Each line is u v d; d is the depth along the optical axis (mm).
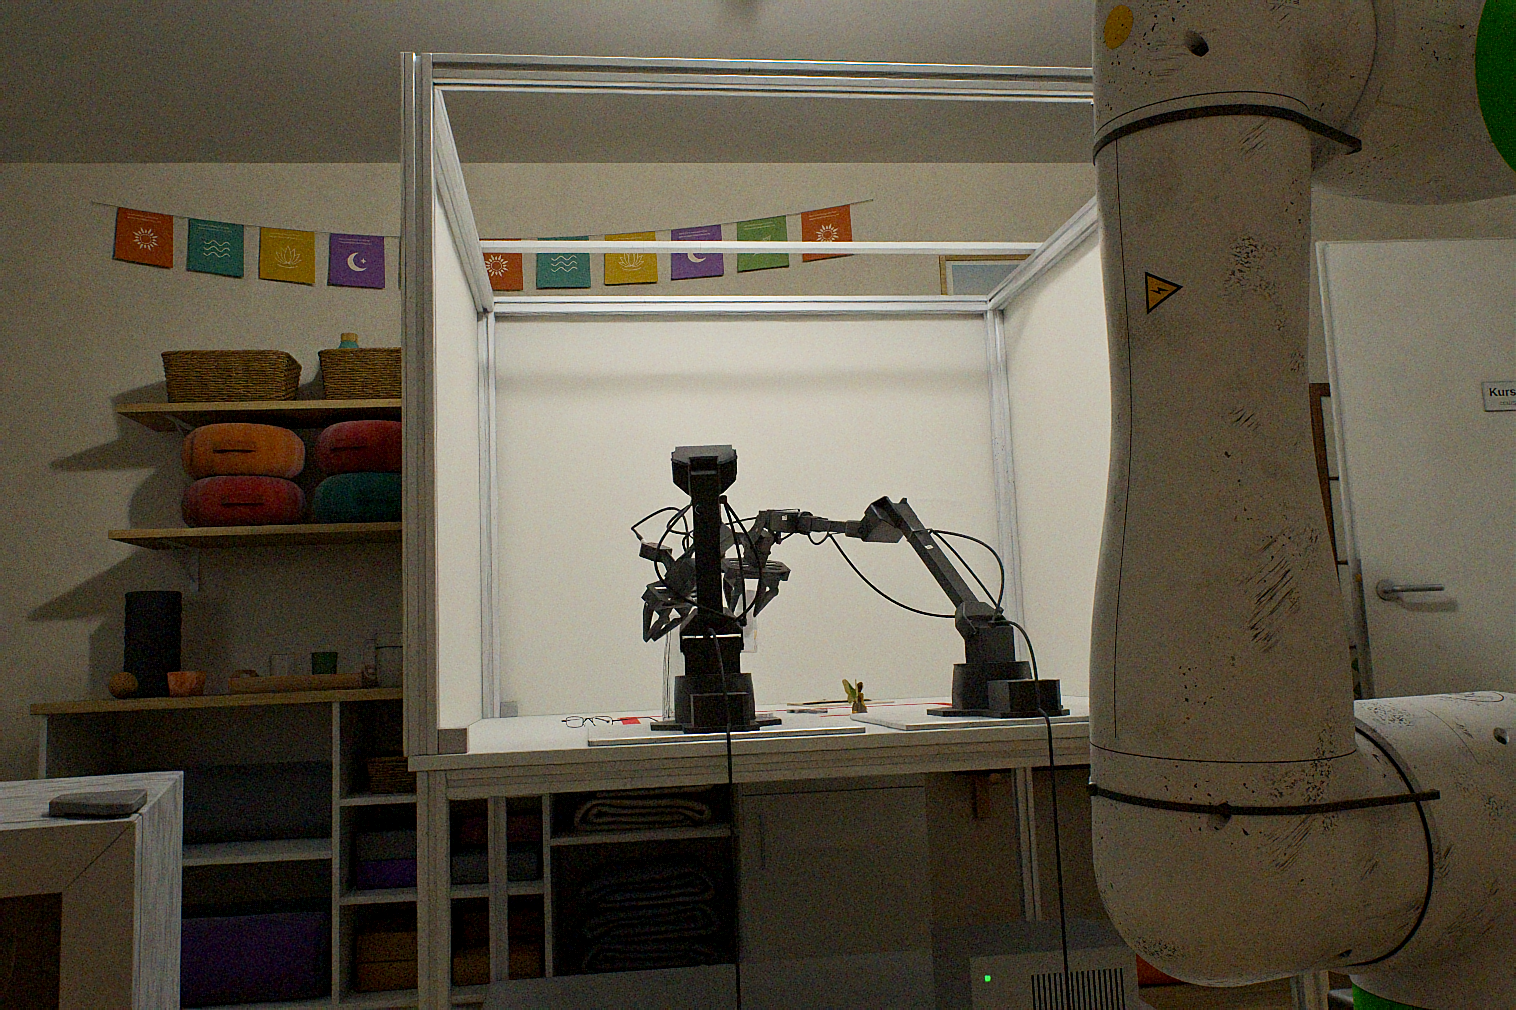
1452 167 678
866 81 1956
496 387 3115
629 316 3183
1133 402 621
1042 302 2992
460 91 3539
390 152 3933
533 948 3425
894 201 4167
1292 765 568
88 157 3878
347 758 3391
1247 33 599
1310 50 616
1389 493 3365
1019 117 3866
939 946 2345
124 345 3859
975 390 3276
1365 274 3443
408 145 1848
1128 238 621
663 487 3136
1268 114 597
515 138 3868
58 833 772
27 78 3359
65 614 3739
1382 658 3306
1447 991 644
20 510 3765
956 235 4173
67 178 3909
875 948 3350
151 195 3928
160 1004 972
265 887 3682
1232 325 594
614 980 2844
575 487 3108
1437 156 673
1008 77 1997
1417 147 664
